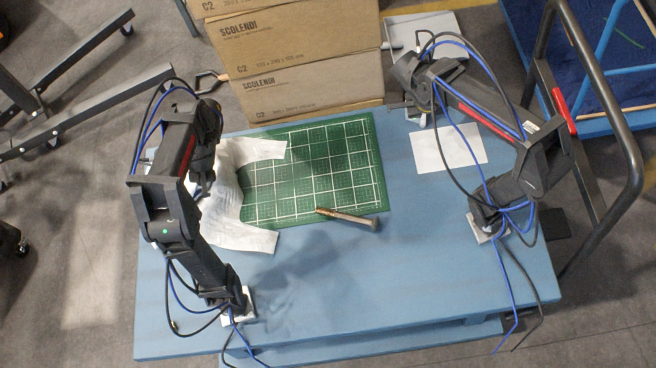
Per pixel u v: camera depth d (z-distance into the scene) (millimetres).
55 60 2433
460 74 896
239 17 1121
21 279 2052
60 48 2695
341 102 1440
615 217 889
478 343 1669
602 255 1734
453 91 850
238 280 1106
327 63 1294
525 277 1120
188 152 932
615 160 1892
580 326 1637
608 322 1627
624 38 1929
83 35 2711
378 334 1569
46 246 2108
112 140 2321
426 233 1206
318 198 1290
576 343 1615
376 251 1205
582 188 1002
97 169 2256
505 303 1101
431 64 980
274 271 1220
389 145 1334
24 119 2486
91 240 2087
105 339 1874
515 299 1101
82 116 2256
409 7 2421
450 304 1120
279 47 1221
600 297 1669
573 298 1684
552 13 1024
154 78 2271
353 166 1317
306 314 1160
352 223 1247
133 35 2638
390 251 1199
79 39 2701
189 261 951
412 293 1145
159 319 1207
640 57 1875
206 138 1061
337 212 1240
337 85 1374
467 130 1319
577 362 1586
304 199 1295
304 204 1288
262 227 1276
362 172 1305
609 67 1875
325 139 1369
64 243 2101
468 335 1525
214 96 2344
